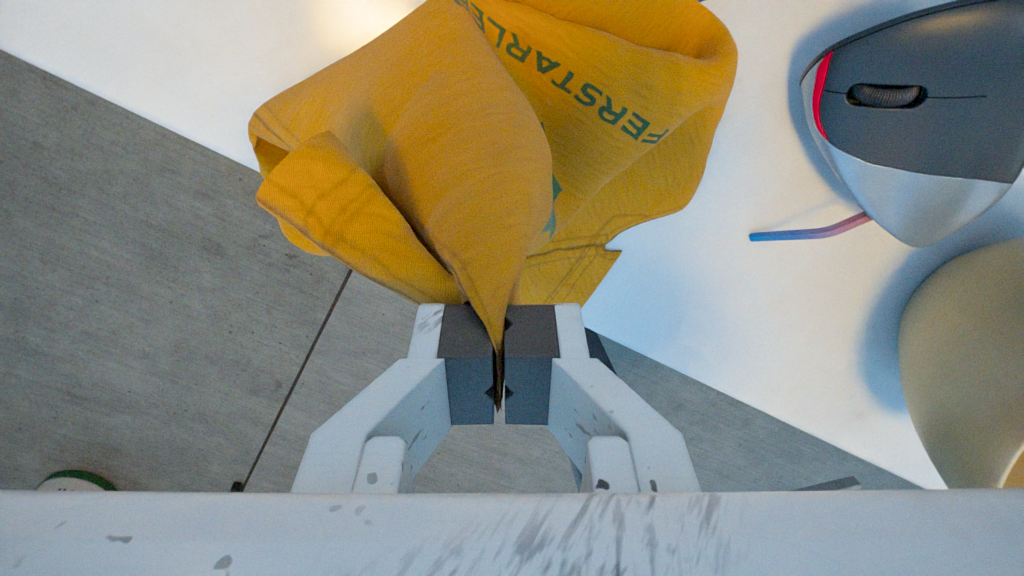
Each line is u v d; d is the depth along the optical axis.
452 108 0.139
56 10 0.203
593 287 0.288
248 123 0.209
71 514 0.056
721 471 1.877
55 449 1.514
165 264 1.286
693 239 0.284
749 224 0.283
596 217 0.268
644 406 0.078
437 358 0.088
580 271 0.283
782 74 0.247
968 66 0.194
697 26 0.220
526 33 0.200
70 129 1.119
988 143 0.215
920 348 0.276
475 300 0.095
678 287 0.297
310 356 1.458
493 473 1.754
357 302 1.395
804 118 0.258
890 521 0.055
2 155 1.127
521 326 0.094
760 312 0.312
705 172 0.266
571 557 0.052
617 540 0.053
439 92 0.145
